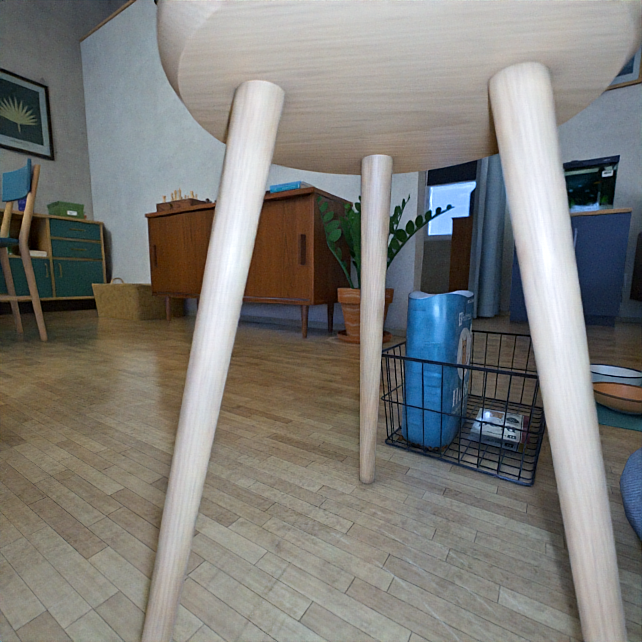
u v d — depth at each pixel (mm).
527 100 202
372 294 404
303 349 1450
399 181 1719
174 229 2109
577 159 2560
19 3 2774
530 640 287
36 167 1530
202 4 165
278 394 888
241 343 1570
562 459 213
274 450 600
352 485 500
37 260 2727
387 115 268
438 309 563
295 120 278
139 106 2774
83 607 312
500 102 213
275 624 299
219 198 232
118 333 1816
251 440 636
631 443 637
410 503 461
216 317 233
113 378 1014
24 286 2671
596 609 210
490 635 291
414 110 260
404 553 377
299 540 394
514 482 509
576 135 2548
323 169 402
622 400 745
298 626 297
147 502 458
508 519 432
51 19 2954
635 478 349
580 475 207
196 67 209
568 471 211
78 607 312
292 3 159
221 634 290
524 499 472
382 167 357
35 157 2936
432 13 165
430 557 372
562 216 203
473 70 209
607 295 2218
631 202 2426
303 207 1617
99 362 1201
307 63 204
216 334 234
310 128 292
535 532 410
